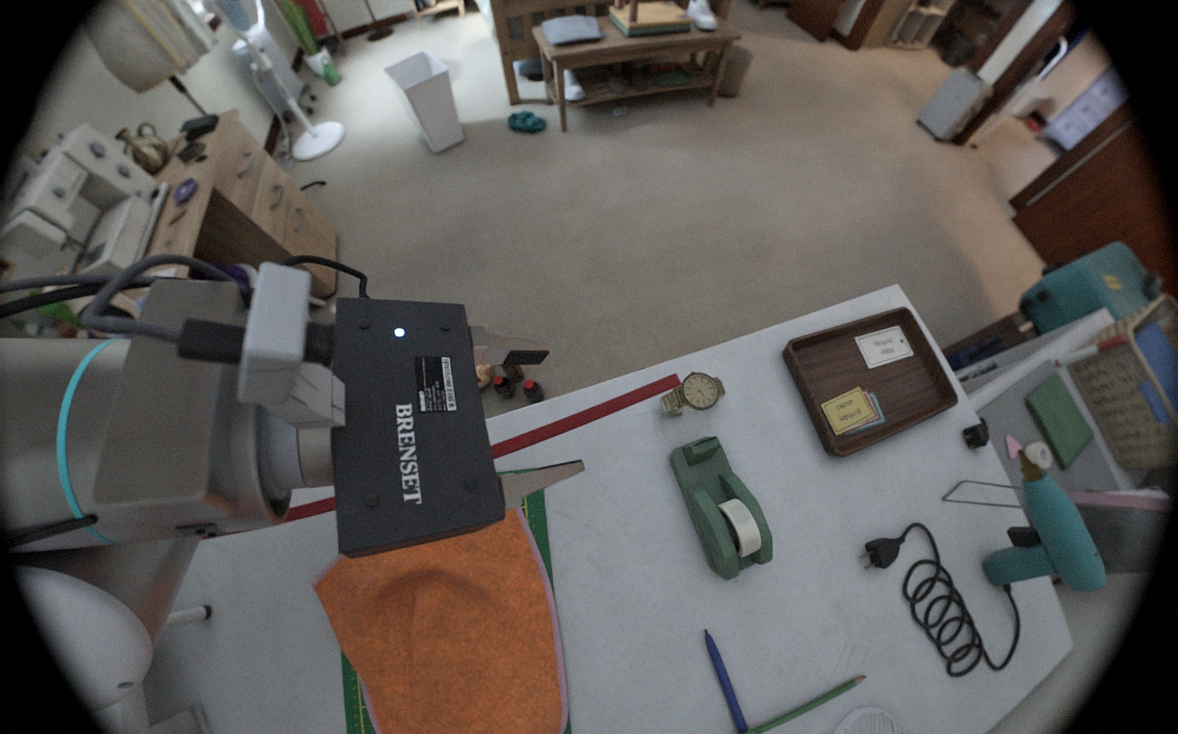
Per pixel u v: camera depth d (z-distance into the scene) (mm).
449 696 275
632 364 1371
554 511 357
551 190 1721
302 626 309
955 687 265
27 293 599
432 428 176
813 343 411
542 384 1347
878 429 370
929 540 327
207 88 1420
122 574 111
